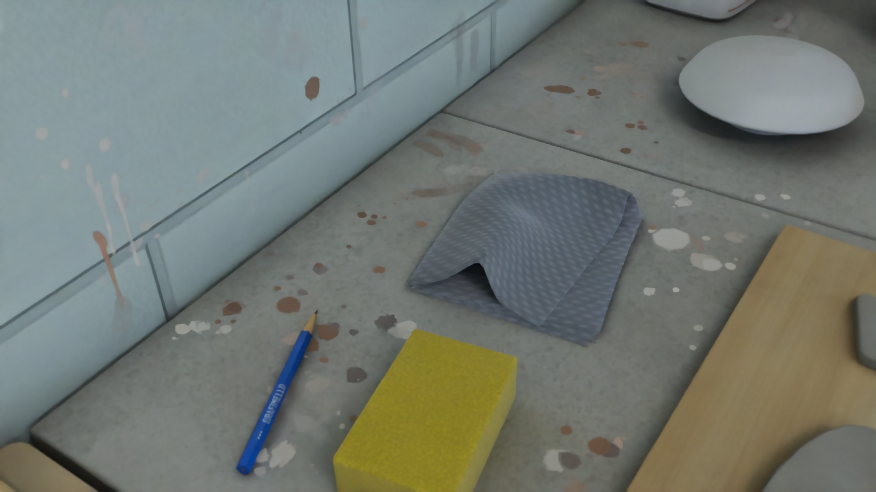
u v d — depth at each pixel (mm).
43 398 443
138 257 468
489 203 553
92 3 392
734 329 471
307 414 442
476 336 487
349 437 389
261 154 532
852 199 594
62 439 431
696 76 668
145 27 423
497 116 700
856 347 455
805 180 614
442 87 704
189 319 503
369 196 607
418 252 552
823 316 479
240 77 493
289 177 564
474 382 415
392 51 622
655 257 544
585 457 416
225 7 465
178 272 501
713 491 385
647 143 661
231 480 409
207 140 486
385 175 629
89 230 434
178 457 420
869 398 429
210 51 466
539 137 671
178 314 507
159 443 428
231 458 419
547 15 841
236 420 439
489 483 405
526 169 632
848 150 647
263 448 424
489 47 755
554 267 527
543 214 565
